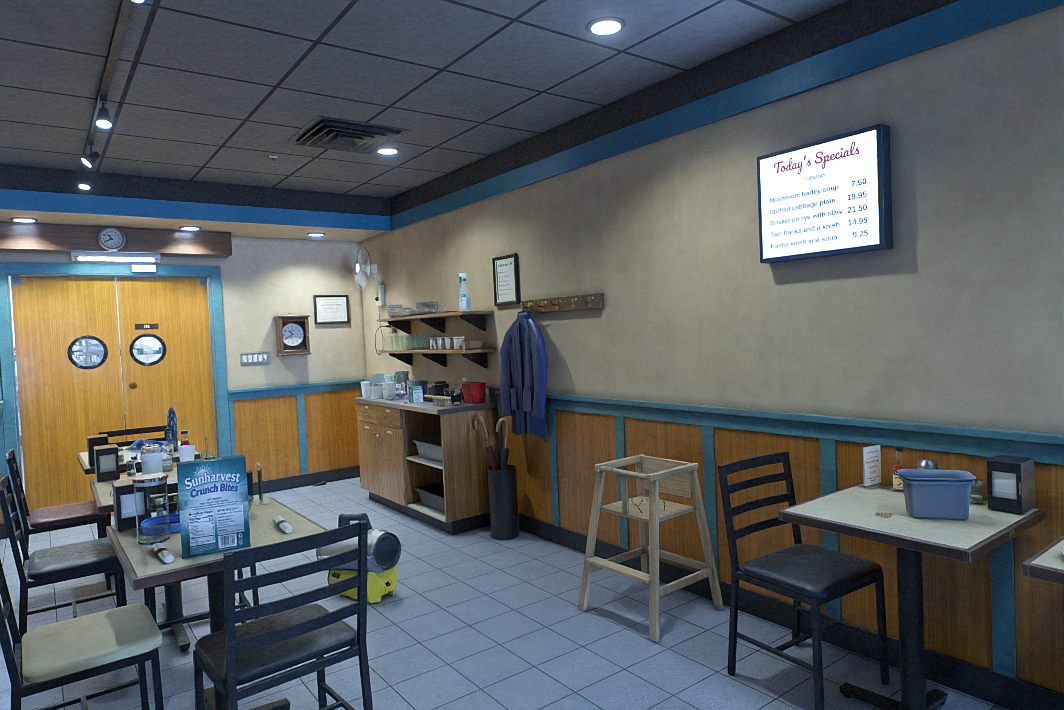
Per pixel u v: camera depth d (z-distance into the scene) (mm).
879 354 2708
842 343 2829
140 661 2170
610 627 3182
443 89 3512
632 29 2898
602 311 4008
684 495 3342
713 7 2729
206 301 6075
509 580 3837
